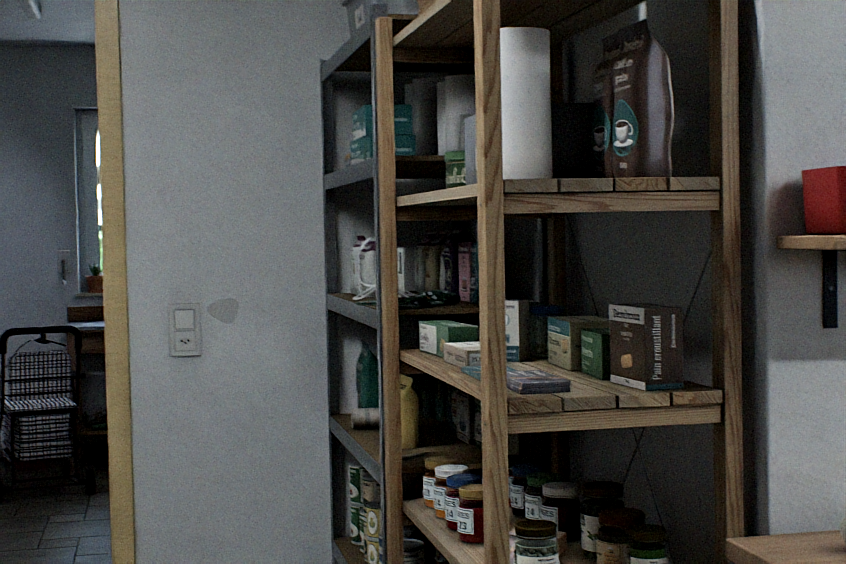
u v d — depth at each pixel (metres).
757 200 1.921
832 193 1.788
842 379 1.933
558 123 2.134
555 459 2.765
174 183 3.535
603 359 2.079
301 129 3.601
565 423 1.887
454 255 3.124
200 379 3.568
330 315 3.603
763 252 1.905
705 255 2.110
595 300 2.645
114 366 3.505
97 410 7.995
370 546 3.245
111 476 3.515
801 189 1.909
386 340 2.669
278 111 3.586
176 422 3.558
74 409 6.758
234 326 3.582
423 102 3.377
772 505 1.915
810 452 1.927
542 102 2.013
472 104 2.958
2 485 6.566
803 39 1.901
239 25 3.556
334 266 3.601
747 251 1.960
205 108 3.545
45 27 7.172
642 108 1.909
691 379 2.180
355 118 3.240
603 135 2.040
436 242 3.387
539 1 2.164
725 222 1.918
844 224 1.771
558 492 2.320
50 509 6.469
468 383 2.097
